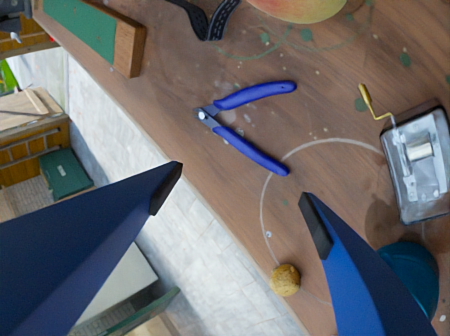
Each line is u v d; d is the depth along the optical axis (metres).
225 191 0.284
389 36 0.090
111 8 0.349
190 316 2.440
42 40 2.637
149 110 0.364
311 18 0.107
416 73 0.081
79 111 3.243
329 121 0.155
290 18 0.115
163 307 2.738
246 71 0.207
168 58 0.290
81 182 3.651
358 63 0.119
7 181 3.947
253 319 1.565
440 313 0.062
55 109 3.769
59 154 3.945
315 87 0.156
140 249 3.025
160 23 0.278
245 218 0.268
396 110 0.104
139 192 0.061
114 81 0.421
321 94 0.154
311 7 0.098
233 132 0.238
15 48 2.537
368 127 0.127
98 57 0.439
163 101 0.329
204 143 0.290
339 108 0.144
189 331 2.579
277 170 0.203
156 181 0.069
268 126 0.208
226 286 1.758
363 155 0.136
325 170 0.169
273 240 0.239
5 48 2.475
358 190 0.146
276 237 0.234
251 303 1.549
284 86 0.171
